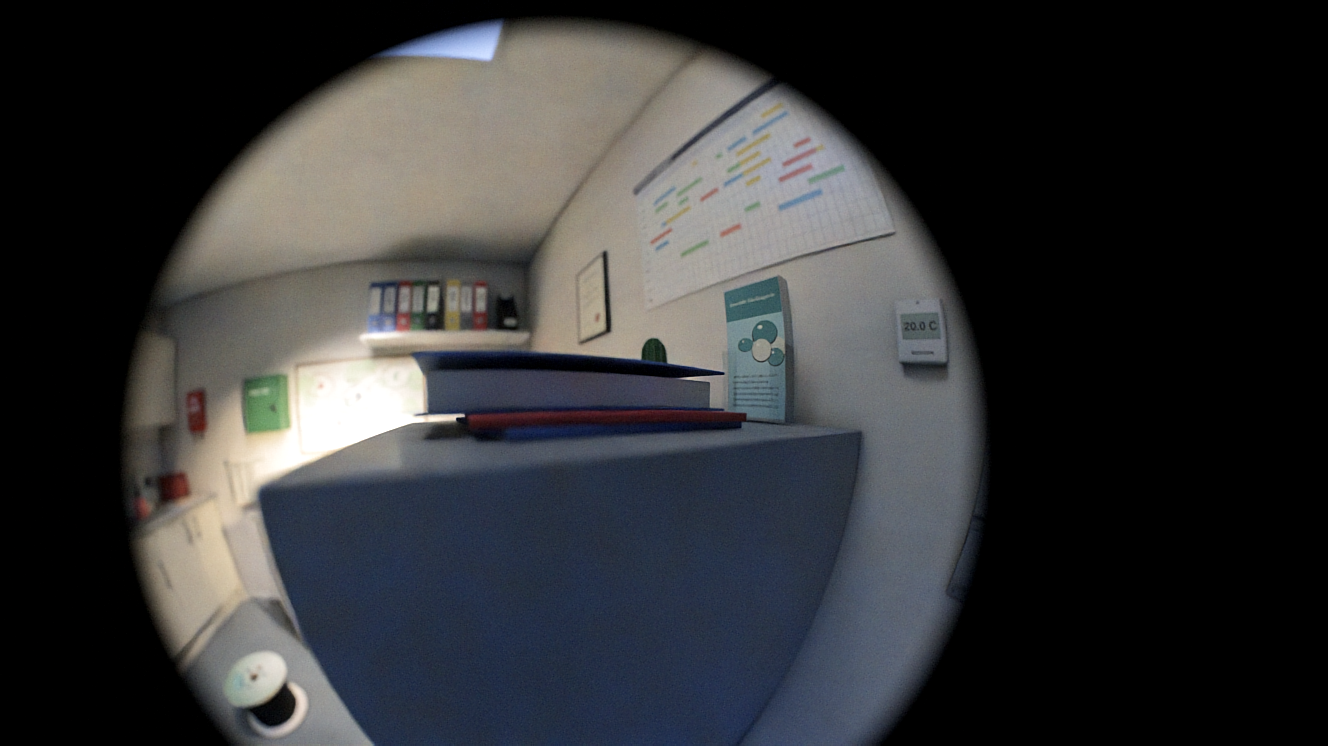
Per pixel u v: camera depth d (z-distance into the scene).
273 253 0.941
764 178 0.309
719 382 0.549
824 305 0.303
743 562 0.173
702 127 0.371
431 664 0.101
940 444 0.165
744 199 0.368
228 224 0.549
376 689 0.092
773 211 0.325
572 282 1.165
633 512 0.125
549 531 0.111
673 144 0.470
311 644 0.080
